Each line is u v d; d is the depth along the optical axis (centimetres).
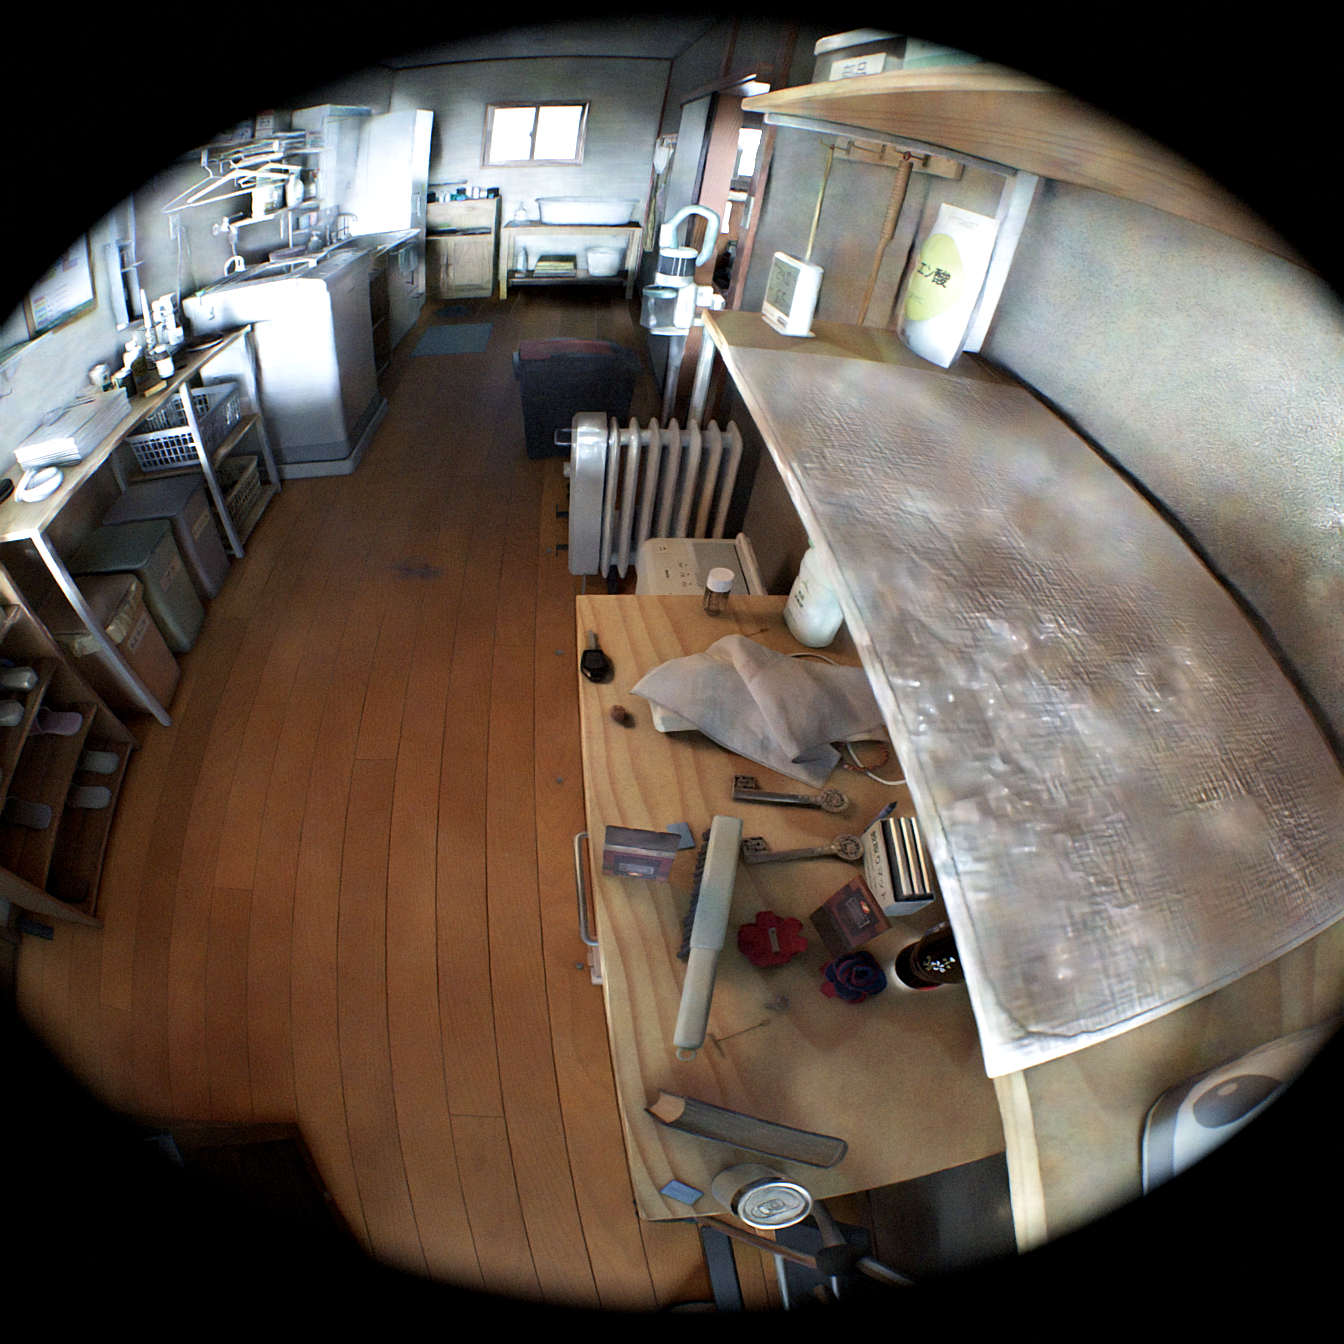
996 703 28.0
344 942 120.1
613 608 99.2
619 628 96.5
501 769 155.5
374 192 269.0
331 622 181.2
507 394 288.3
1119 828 23.9
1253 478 36.0
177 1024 95.9
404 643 178.8
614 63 266.7
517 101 288.2
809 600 92.2
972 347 65.7
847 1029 60.1
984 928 20.5
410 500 224.2
